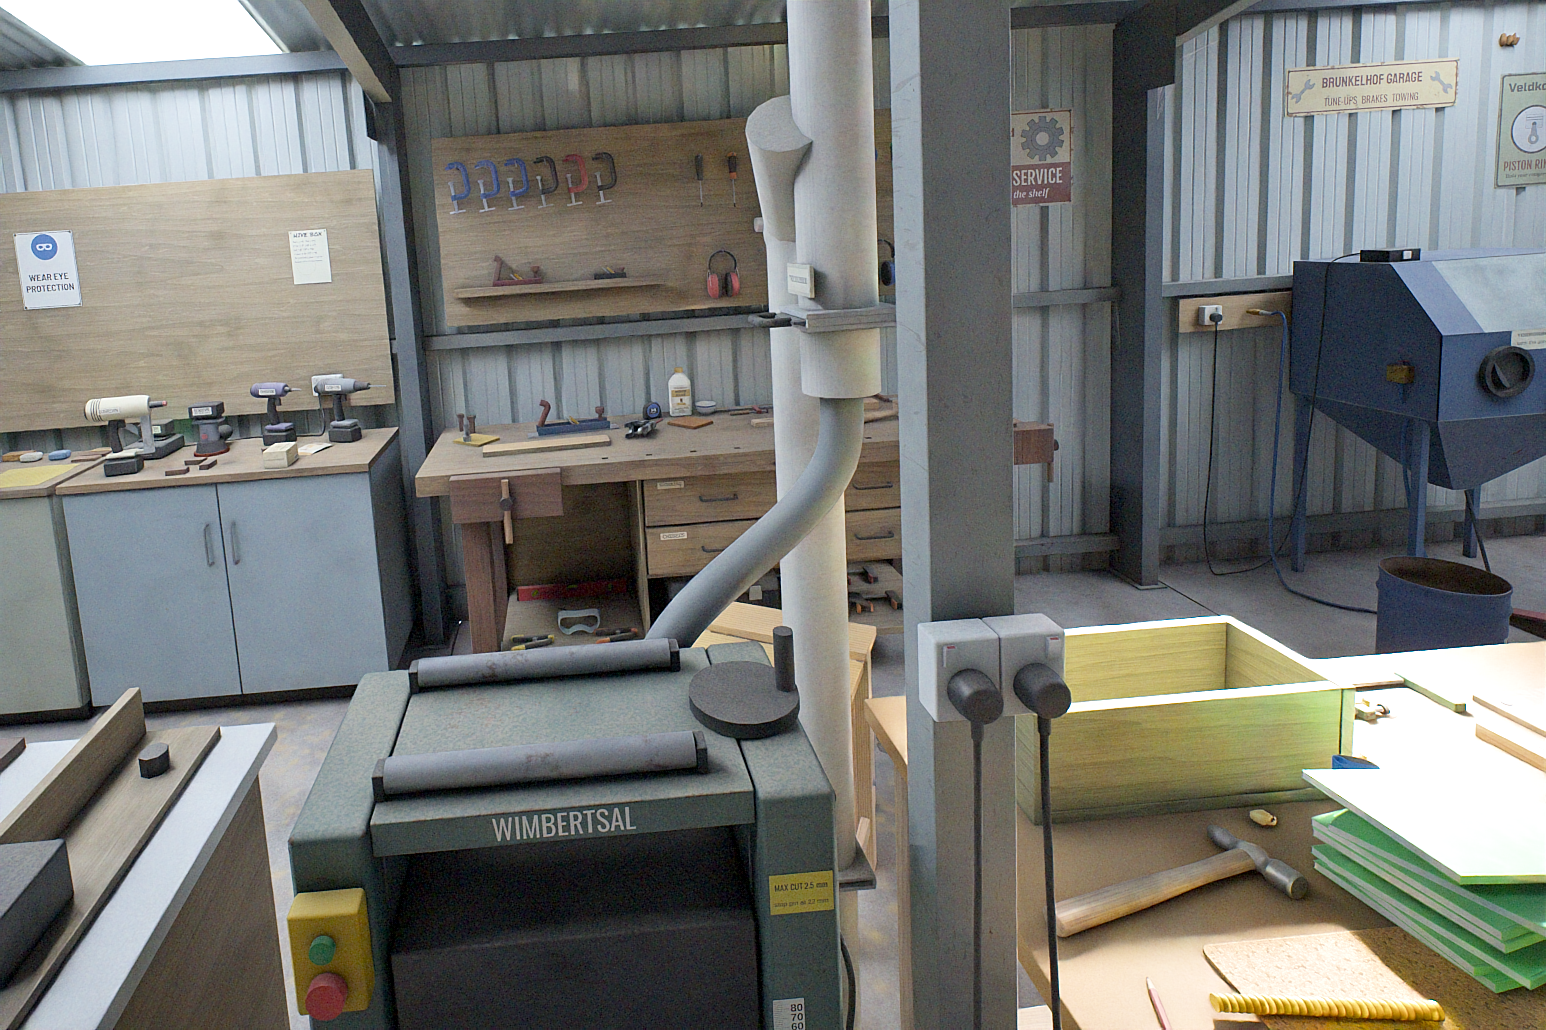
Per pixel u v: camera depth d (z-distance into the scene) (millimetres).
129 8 2693
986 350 691
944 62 662
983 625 692
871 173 966
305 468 2693
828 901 734
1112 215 3289
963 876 748
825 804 723
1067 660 1215
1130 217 3186
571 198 3115
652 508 2664
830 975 743
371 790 765
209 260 3108
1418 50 3268
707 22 3111
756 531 1030
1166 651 1219
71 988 818
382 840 723
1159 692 1226
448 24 2977
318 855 711
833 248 963
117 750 1157
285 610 2762
